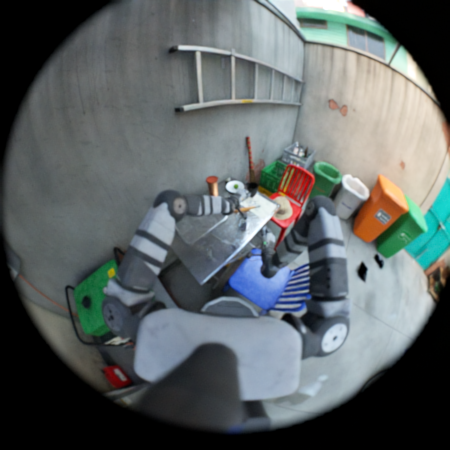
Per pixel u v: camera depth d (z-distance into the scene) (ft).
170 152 2.552
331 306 0.497
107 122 1.342
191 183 3.422
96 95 0.945
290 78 3.876
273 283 2.850
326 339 0.375
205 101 2.436
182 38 1.184
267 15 1.347
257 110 3.719
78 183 1.346
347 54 1.966
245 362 0.331
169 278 4.034
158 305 0.691
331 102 4.244
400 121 1.879
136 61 1.045
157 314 0.522
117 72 0.960
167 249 0.912
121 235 2.471
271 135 5.088
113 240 2.335
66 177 1.113
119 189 2.062
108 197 1.934
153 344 0.359
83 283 1.432
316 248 0.825
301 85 4.749
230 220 3.032
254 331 0.473
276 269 1.423
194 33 1.209
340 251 0.719
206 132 2.931
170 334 0.424
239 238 2.702
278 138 5.660
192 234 2.756
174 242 2.621
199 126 2.709
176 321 0.502
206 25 1.158
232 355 0.347
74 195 1.339
